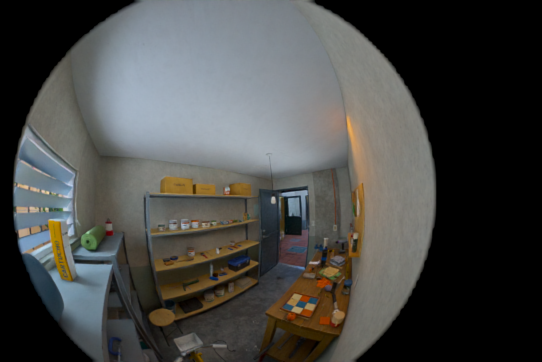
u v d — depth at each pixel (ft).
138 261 4.368
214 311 4.897
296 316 1.723
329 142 3.628
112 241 2.773
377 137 0.647
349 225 5.342
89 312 0.353
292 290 2.798
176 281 5.282
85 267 1.049
